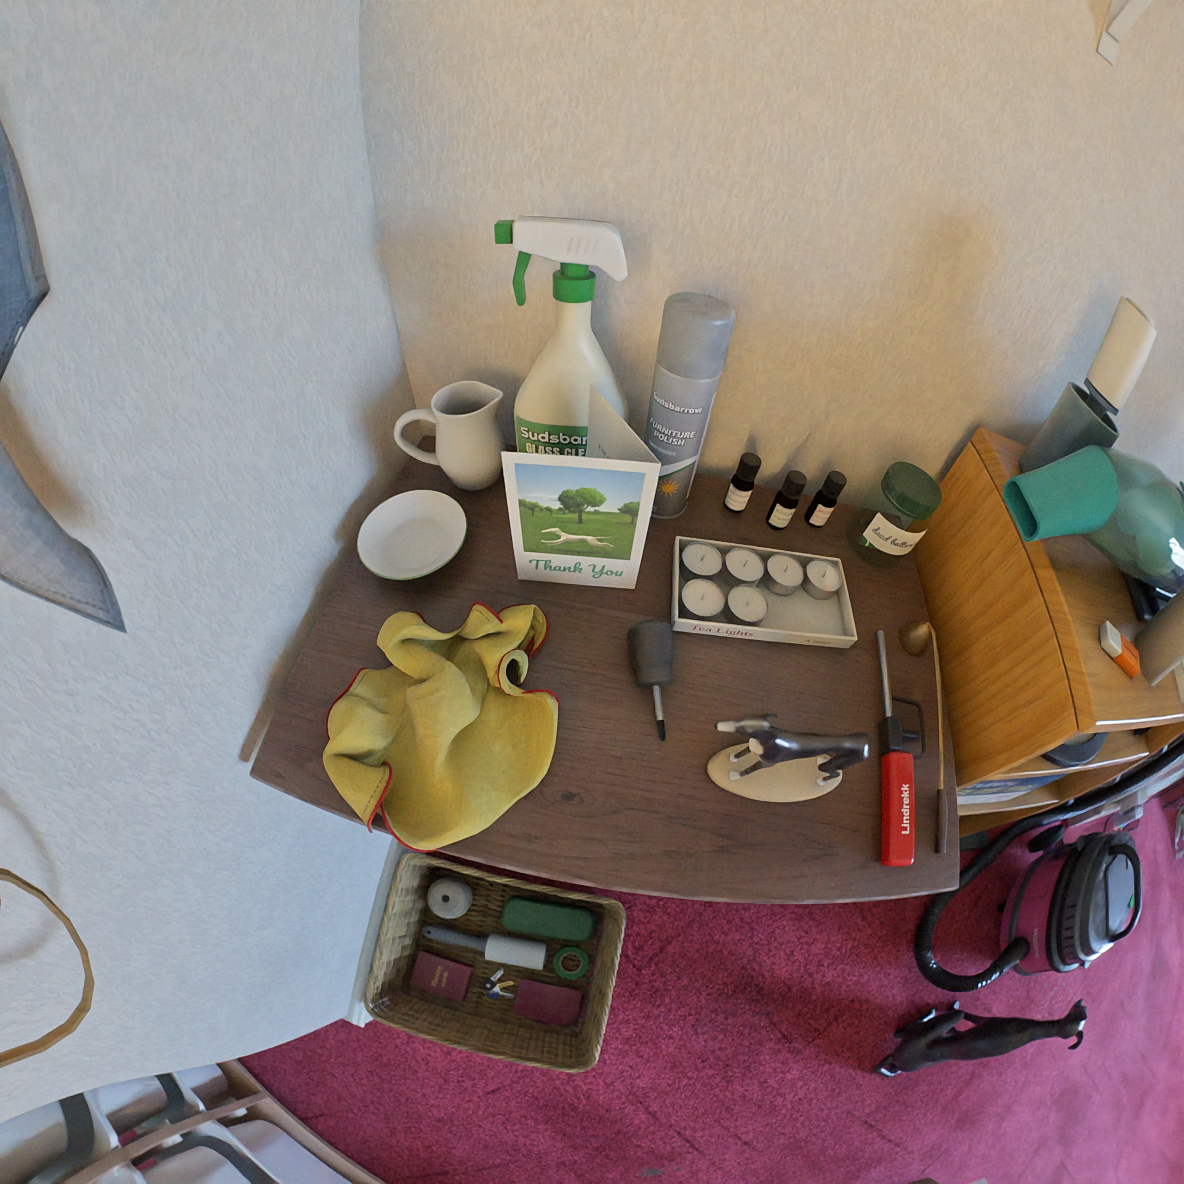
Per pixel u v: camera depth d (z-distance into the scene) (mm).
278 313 278
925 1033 415
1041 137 127
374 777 281
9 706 95
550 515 346
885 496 397
